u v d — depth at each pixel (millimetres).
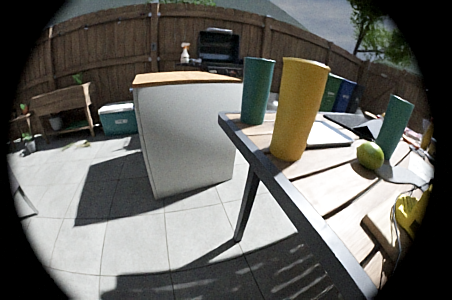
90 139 1701
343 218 155
